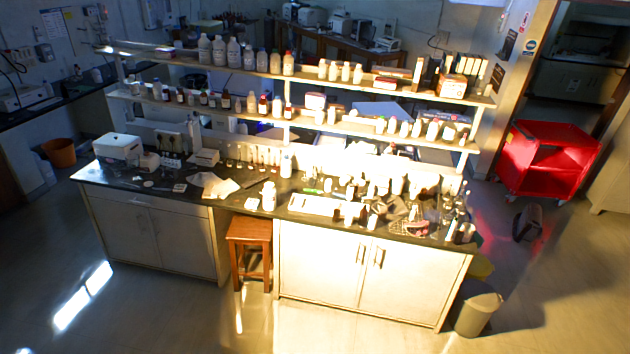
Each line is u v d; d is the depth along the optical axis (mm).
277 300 2555
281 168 2393
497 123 3827
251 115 2267
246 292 2593
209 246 2382
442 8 5570
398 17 6285
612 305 2756
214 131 2591
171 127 2592
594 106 6945
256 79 4573
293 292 2478
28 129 3627
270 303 2529
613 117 3567
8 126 2908
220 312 2435
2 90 3210
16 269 2608
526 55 3415
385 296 2319
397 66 6104
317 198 2214
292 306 2522
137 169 2305
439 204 2292
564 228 3549
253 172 2446
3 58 3155
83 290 2500
